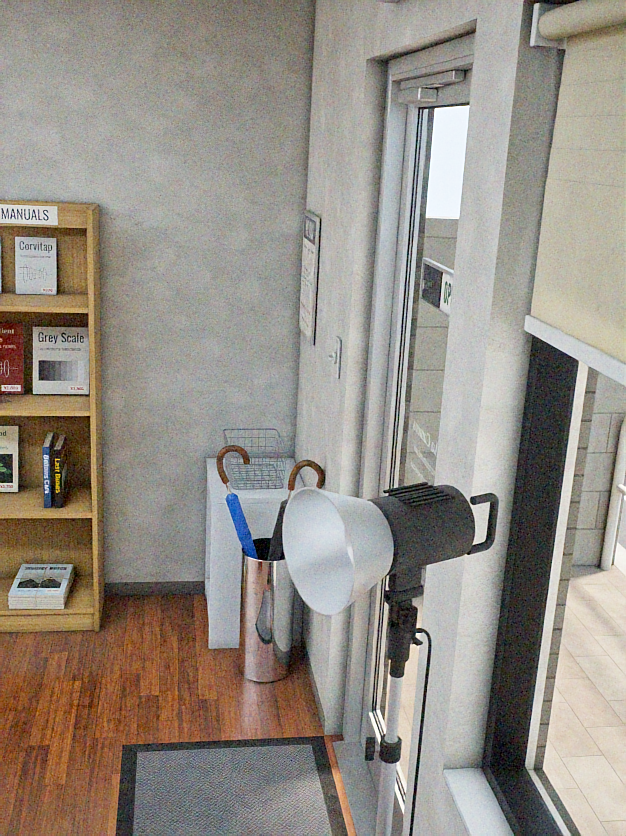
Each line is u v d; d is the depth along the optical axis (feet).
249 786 9.289
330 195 10.029
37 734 9.944
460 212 5.527
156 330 12.018
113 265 11.709
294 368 12.418
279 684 11.077
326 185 10.291
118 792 9.136
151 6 10.924
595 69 4.224
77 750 9.721
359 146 8.504
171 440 12.466
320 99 10.746
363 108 8.349
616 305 3.974
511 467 5.275
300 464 10.226
